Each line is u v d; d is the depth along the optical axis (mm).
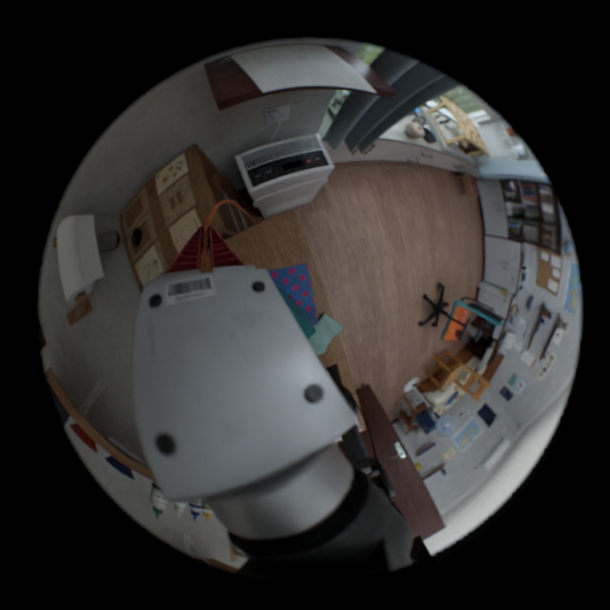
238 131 249
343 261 1133
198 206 295
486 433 1027
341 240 1067
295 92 129
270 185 428
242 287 64
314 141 358
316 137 349
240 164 359
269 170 388
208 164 323
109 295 198
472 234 1203
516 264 736
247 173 381
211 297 54
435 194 965
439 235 1155
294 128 329
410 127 319
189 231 307
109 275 197
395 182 907
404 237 1121
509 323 1068
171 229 288
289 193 590
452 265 1328
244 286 65
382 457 926
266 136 336
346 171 847
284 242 342
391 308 1381
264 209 695
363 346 1500
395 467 780
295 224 329
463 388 1447
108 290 194
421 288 1360
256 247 334
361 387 1772
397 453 898
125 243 249
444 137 315
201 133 174
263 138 343
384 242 1118
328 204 946
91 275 93
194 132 153
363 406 1527
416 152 557
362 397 1639
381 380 1820
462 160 436
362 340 1466
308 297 401
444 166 708
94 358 105
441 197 979
